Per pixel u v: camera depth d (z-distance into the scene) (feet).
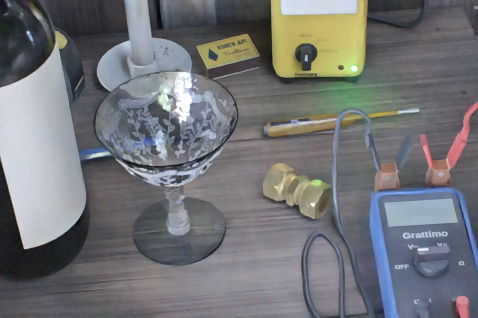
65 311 2.861
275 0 3.268
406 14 3.716
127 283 2.920
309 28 3.321
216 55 3.519
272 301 2.854
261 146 3.279
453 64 3.515
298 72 3.434
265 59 3.576
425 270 2.746
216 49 3.541
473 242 2.826
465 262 2.788
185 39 3.672
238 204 3.111
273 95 3.445
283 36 3.345
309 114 3.373
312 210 3.005
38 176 2.681
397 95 3.419
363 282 2.886
